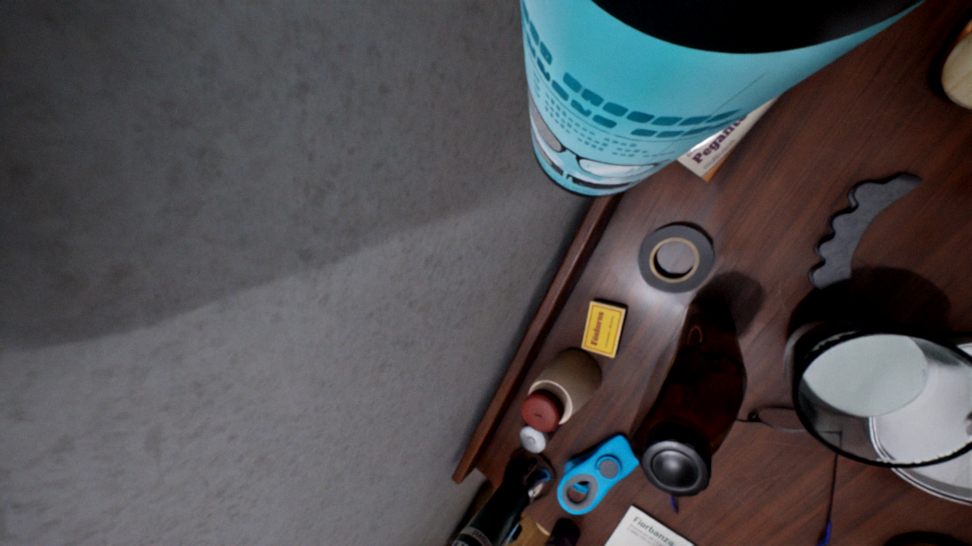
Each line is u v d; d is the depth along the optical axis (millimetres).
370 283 165
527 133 202
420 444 354
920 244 245
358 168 126
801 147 271
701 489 165
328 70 100
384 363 214
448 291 229
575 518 457
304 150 107
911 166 240
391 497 374
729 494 349
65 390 89
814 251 279
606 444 395
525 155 213
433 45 122
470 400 413
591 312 377
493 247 246
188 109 80
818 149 265
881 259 258
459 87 143
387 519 409
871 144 249
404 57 116
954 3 215
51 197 70
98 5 62
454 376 325
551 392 334
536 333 385
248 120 91
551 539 435
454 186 175
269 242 114
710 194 310
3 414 82
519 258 295
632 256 357
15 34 56
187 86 78
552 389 342
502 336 376
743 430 332
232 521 177
